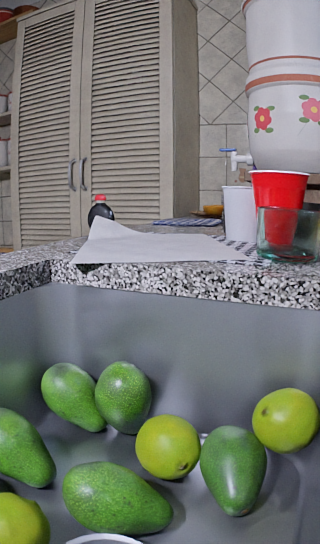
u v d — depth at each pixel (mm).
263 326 365
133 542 235
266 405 320
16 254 489
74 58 1400
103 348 444
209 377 397
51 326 447
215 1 1433
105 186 1493
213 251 483
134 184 1443
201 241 587
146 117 1366
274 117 627
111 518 237
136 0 1230
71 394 397
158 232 735
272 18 570
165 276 394
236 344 379
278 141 637
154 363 420
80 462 362
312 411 308
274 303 355
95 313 440
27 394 415
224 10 1433
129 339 428
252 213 572
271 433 306
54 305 445
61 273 447
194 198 1650
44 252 500
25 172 1646
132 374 378
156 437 322
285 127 619
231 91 1543
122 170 1453
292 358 358
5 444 300
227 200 588
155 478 341
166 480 338
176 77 1305
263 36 599
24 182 1663
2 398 375
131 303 419
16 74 1532
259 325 366
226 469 289
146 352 422
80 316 449
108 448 389
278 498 301
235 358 382
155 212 1447
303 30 549
